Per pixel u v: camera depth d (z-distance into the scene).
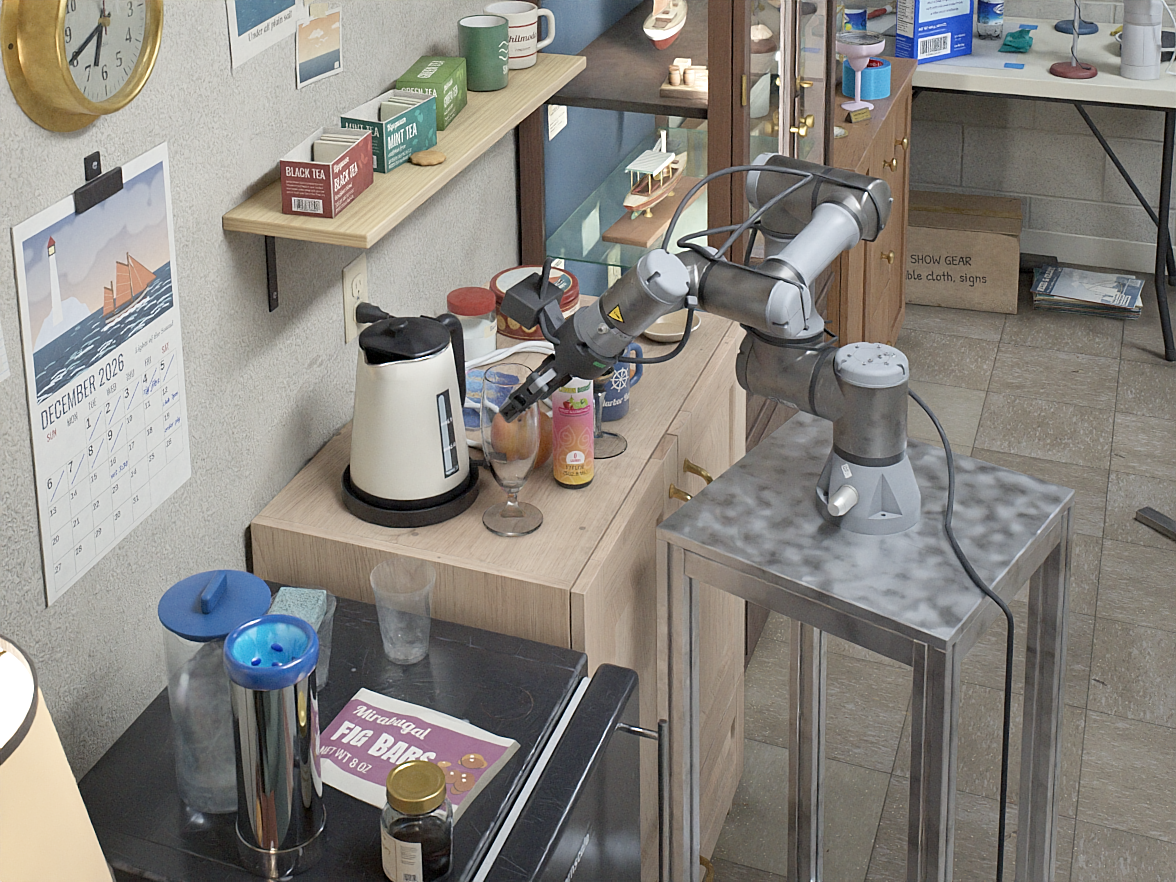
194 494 2.052
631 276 1.926
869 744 3.064
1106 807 2.896
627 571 2.151
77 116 1.770
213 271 2.058
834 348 2.141
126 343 1.886
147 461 1.942
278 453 2.245
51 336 1.756
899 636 1.921
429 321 2.195
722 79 2.794
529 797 1.753
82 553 1.835
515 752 1.811
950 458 2.157
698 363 2.546
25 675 1.151
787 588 2.005
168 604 1.729
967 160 5.182
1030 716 2.236
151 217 1.915
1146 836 2.828
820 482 2.149
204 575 1.776
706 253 1.983
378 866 1.659
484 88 2.522
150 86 1.903
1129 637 3.345
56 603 1.805
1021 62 4.554
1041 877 2.276
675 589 2.117
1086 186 5.059
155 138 1.920
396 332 2.147
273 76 2.164
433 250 2.685
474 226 2.841
